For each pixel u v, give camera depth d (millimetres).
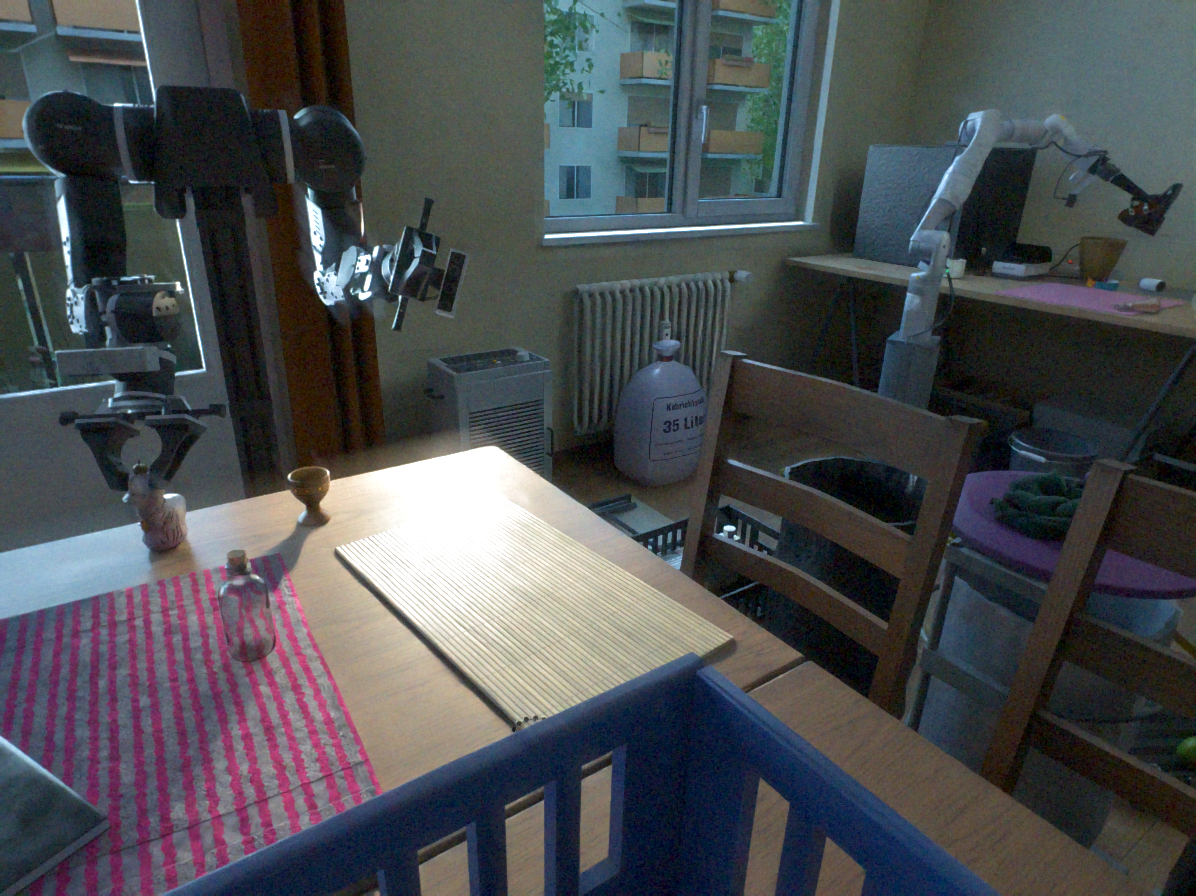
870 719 622
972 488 1209
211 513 929
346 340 2133
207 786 536
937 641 1141
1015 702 846
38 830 487
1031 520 1062
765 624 1626
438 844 502
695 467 2834
